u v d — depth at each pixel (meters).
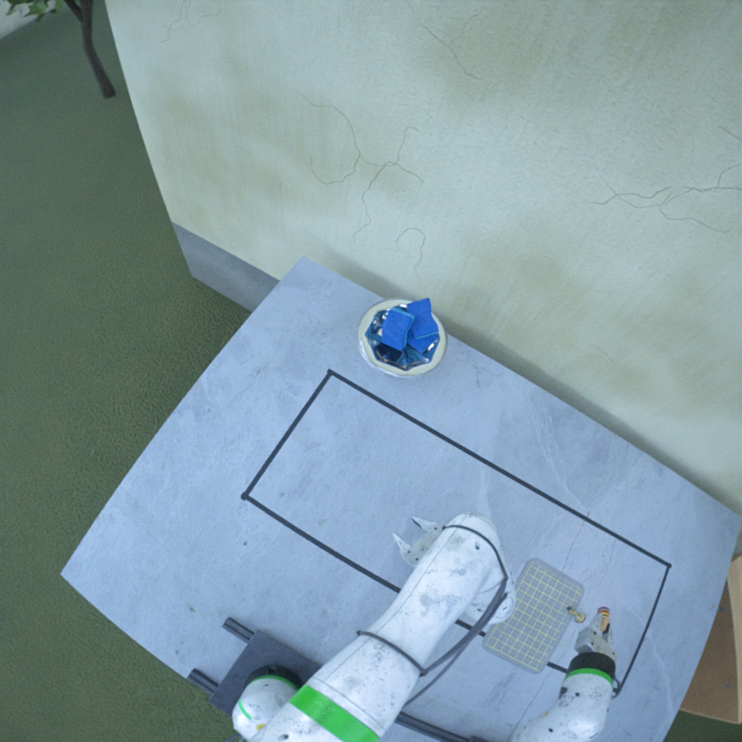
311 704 0.421
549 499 1.181
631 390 1.203
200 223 1.855
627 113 0.617
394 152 1.013
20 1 1.687
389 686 0.446
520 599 1.054
